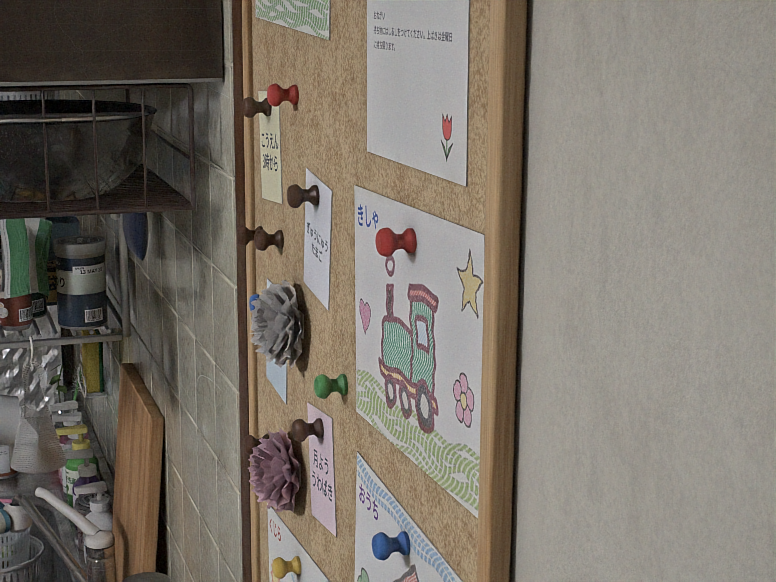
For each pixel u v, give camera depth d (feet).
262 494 4.135
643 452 2.192
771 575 1.877
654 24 2.068
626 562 2.272
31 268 7.002
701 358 2.008
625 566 2.277
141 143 5.159
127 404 7.346
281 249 4.140
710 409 1.994
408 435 3.140
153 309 6.793
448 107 2.767
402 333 3.131
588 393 2.361
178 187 5.915
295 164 3.920
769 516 1.871
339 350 3.631
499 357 2.602
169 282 6.298
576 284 2.376
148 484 6.745
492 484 2.659
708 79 1.939
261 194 4.332
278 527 4.412
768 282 1.836
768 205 1.824
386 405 3.277
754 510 1.905
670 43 2.029
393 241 2.978
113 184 5.166
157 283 6.623
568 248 2.395
